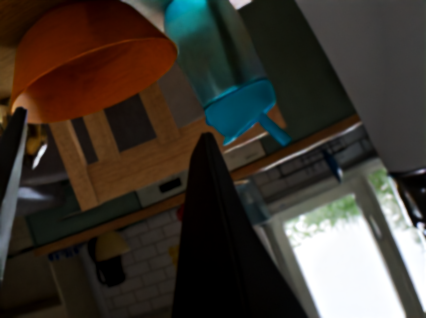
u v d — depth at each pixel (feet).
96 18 0.965
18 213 5.834
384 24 0.184
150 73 1.242
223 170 0.329
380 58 0.193
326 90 5.427
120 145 4.611
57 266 7.480
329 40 0.242
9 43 1.175
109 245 6.623
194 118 6.161
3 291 8.878
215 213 0.308
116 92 1.309
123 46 1.268
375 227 6.516
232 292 0.260
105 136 2.607
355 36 0.208
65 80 1.303
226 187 0.316
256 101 1.089
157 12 1.311
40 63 0.945
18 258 8.902
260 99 1.090
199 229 0.334
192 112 6.192
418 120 0.177
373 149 6.261
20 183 3.700
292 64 5.704
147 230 7.969
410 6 0.167
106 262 7.400
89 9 0.990
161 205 6.034
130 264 7.961
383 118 0.206
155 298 7.595
